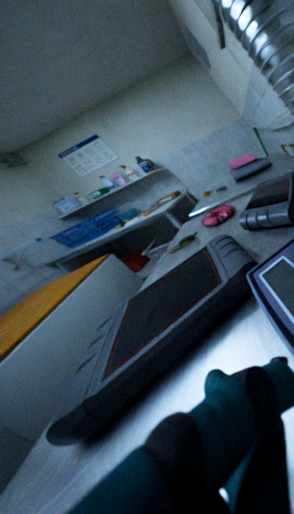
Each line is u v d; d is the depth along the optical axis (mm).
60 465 124
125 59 1336
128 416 133
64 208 1827
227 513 66
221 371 95
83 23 954
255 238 288
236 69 825
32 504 112
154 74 1655
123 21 1045
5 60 952
